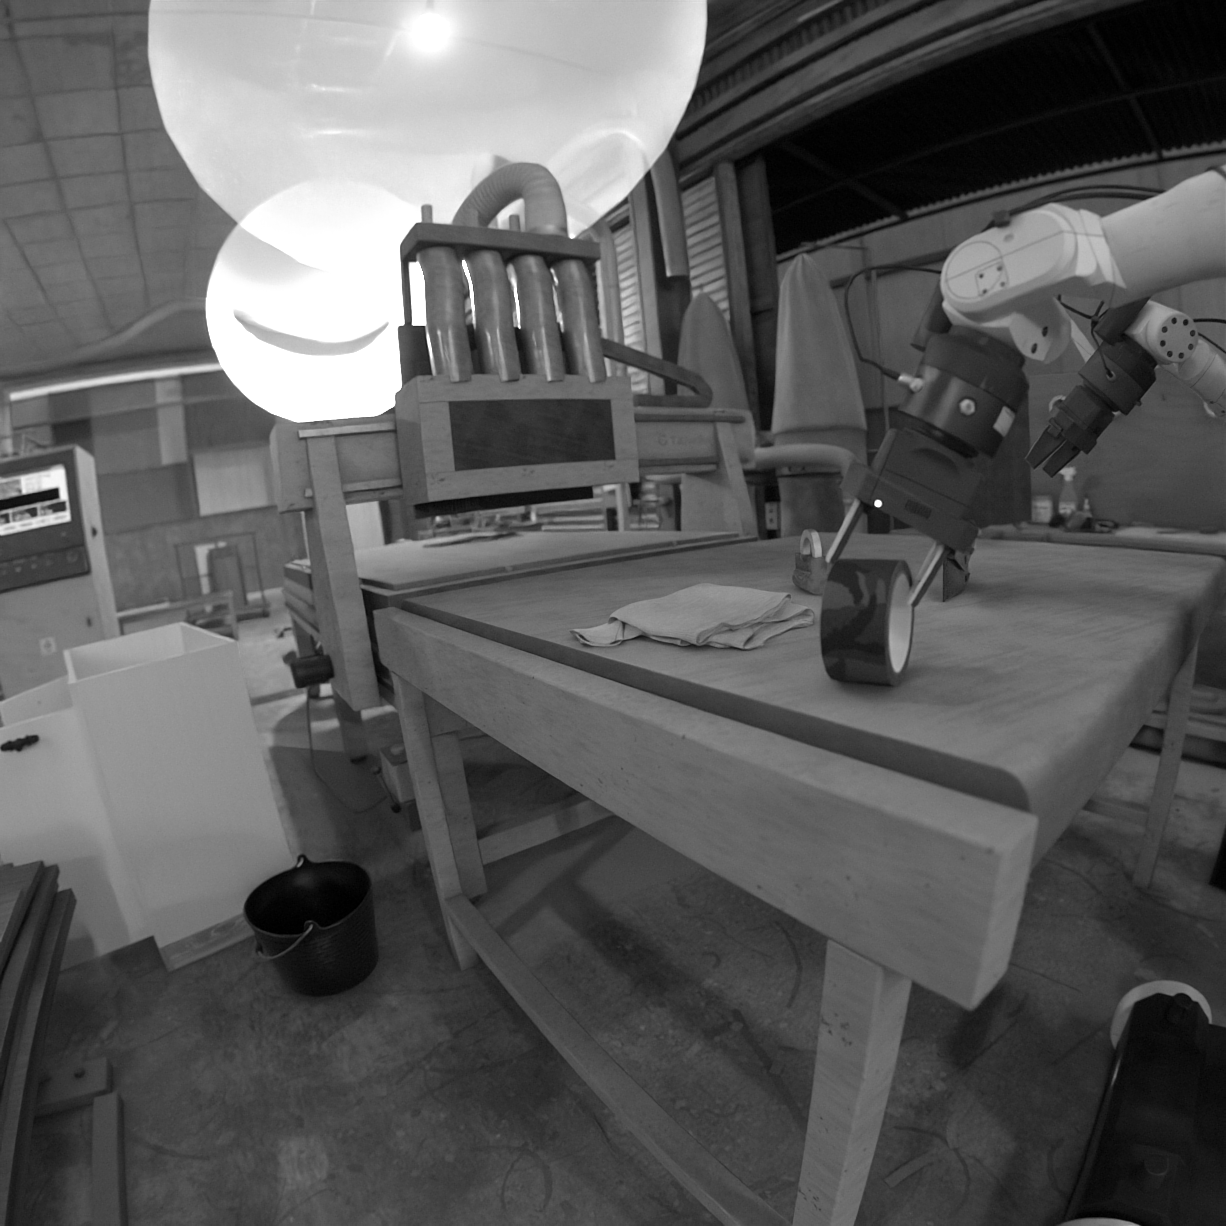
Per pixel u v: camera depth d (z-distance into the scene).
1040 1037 1.016
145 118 2.943
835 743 0.464
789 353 2.969
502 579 1.743
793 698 0.519
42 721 1.208
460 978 1.423
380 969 1.454
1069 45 2.284
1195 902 1.244
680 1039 1.197
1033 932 1.321
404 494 1.720
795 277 2.926
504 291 1.604
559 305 1.774
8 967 0.672
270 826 1.617
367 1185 0.856
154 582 10.633
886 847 0.367
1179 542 1.783
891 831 0.363
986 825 0.326
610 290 3.752
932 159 3.949
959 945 0.331
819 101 2.890
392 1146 0.945
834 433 2.954
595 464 1.822
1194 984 1.000
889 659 0.491
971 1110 0.899
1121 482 2.340
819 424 2.947
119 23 1.980
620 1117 0.832
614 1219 0.804
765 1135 0.940
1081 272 0.328
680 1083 1.082
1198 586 0.824
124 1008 1.224
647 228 3.794
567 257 1.723
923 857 0.345
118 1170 0.754
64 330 6.066
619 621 0.795
